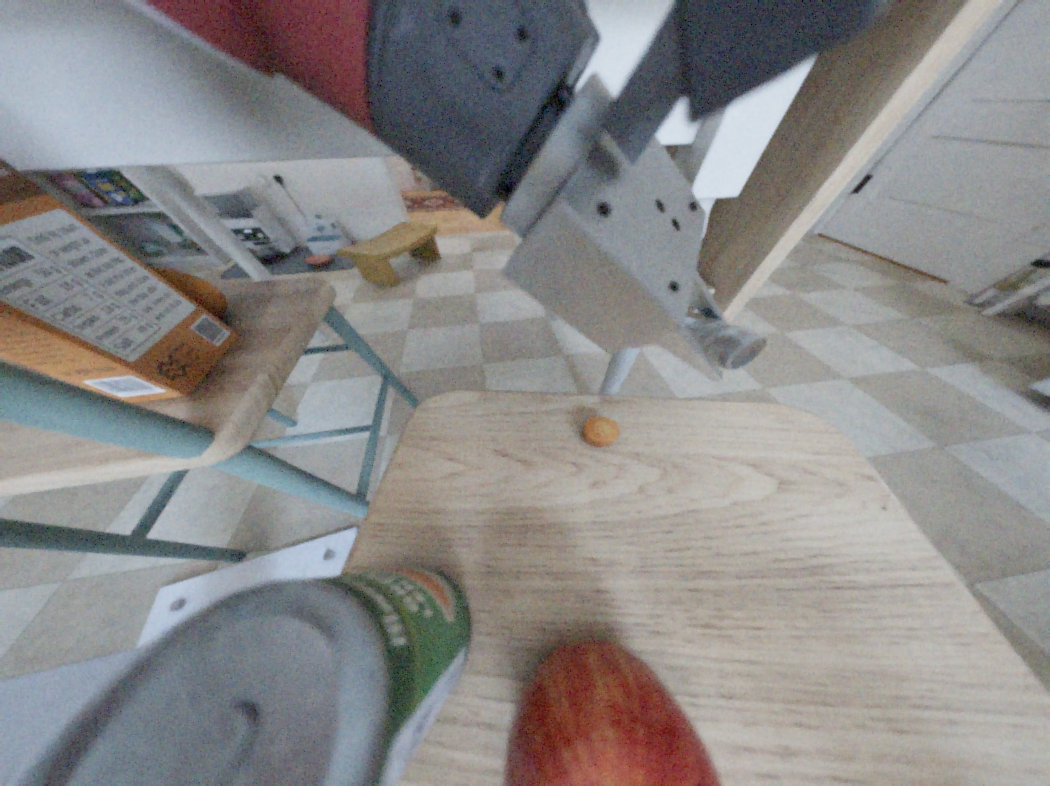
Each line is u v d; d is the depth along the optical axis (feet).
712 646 0.459
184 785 0.180
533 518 0.603
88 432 0.560
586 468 0.681
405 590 0.336
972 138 3.702
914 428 2.380
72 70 0.579
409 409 2.618
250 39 0.258
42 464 0.714
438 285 4.333
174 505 2.029
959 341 3.177
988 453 2.208
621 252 0.345
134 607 1.621
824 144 0.799
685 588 0.513
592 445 0.716
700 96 0.192
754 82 0.180
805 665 0.442
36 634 1.546
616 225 0.348
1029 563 1.698
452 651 0.362
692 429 0.755
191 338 0.910
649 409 0.805
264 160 0.742
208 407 0.838
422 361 3.091
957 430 2.360
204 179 4.626
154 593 1.666
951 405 2.545
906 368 2.888
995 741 0.388
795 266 4.589
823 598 0.500
